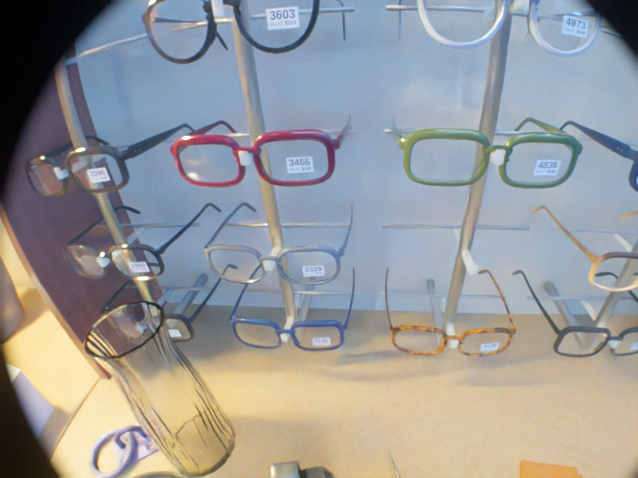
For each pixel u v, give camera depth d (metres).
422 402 0.394
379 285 0.506
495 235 0.436
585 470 0.305
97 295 0.407
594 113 0.329
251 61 0.221
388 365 0.444
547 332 0.480
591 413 0.361
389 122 0.361
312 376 0.433
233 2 0.176
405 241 0.454
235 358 0.461
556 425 0.354
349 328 0.505
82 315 0.381
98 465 0.322
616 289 0.281
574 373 0.413
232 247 0.288
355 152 0.385
